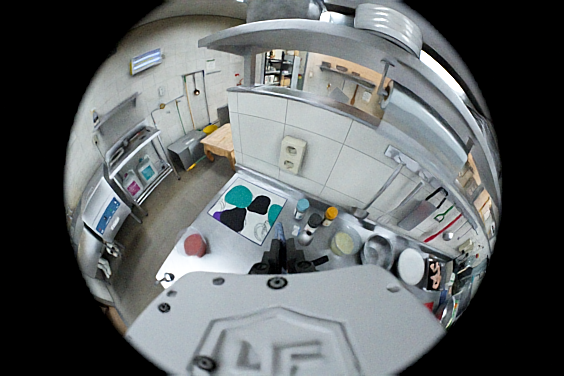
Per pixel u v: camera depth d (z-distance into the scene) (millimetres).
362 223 566
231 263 441
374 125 301
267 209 607
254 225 552
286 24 120
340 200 559
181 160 1670
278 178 637
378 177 402
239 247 487
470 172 1001
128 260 763
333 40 145
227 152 1651
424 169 279
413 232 460
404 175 342
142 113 1006
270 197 650
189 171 1829
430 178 279
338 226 585
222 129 1901
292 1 79
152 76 813
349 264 472
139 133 1062
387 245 470
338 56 317
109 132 575
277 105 393
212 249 462
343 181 487
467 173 1108
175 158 1739
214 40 166
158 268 896
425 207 321
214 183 1739
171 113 1503
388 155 331
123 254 768
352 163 420
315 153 462
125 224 1038
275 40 225
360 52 164
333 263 475
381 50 98
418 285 348
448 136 130
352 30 93
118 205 732
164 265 364
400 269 408
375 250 508
